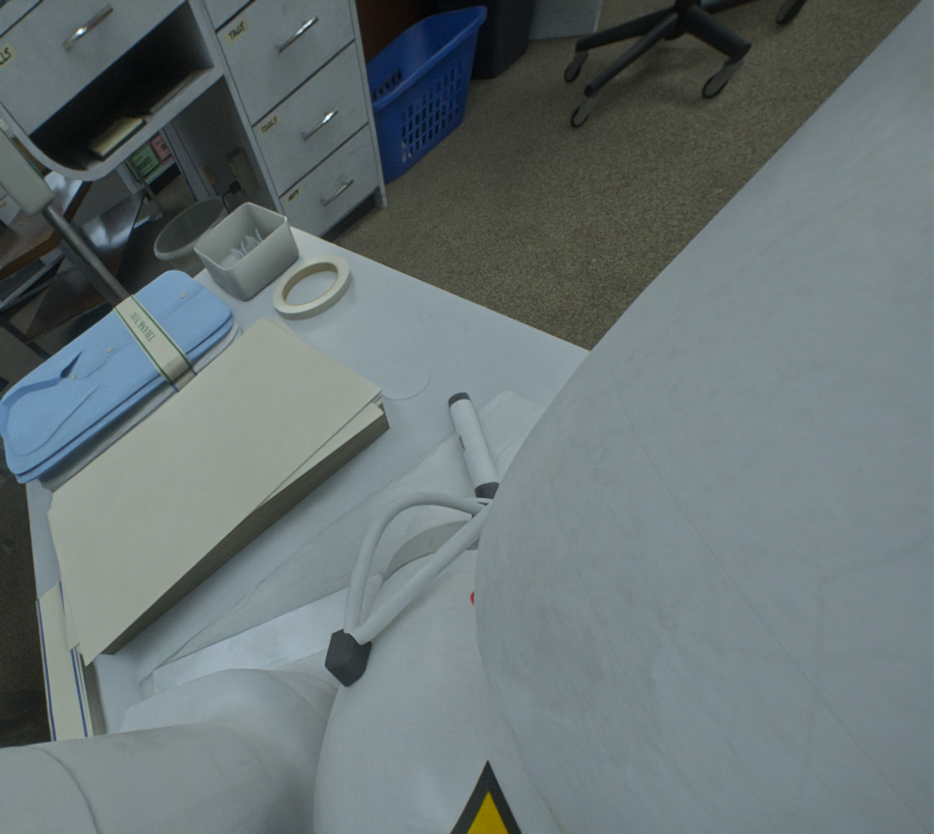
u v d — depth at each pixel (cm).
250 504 29.3
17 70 78.2
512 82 147.0
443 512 17.1
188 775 10.6
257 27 93.6
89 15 78.4
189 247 133.9
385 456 31.2
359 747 7.3
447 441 29.4
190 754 11.6
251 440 32.5
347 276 42.8
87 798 8.0
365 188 133.7
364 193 134.7
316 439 29.7
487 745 6.1
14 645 113.4
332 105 112.4
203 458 34.0
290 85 104.3
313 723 15.8
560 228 102.9
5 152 60.7
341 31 102.4
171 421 38.5
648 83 115.6
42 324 188.2
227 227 55.5
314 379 32.9
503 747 6.1
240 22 91.5
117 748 10.2
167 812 9.1
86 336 53.7
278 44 97.6
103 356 48.5
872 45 90.2
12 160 61.6
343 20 101.2
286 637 25.7
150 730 12.6
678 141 100.4
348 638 9.3
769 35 104.8
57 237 151.1
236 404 35.6
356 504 30.2
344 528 29.5
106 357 48.1
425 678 7.3
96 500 37.5
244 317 49.7
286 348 36.5
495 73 152.1
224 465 32.5
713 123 98.5
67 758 8.8
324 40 101.8
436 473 28.6
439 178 136.8
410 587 9.0
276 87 103.0
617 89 120.1
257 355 37.8
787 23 104.2
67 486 40.9
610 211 98.8
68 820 7.3
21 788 7.4
